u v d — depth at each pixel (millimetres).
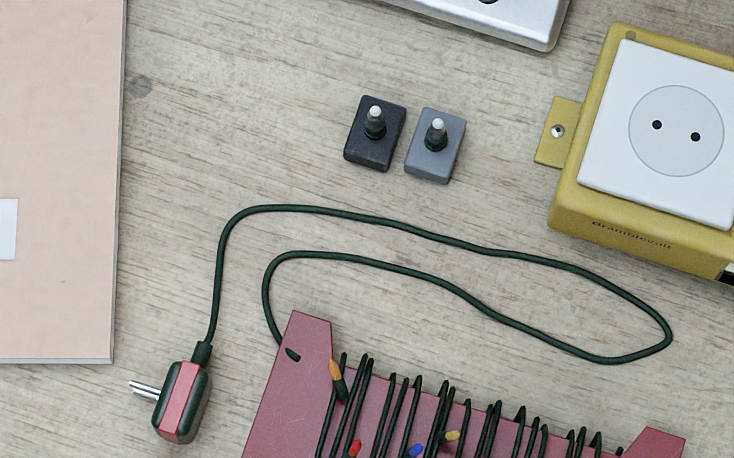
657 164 1002
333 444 1000
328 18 1088
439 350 1038
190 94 1076
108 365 1035
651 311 1040
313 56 1082
